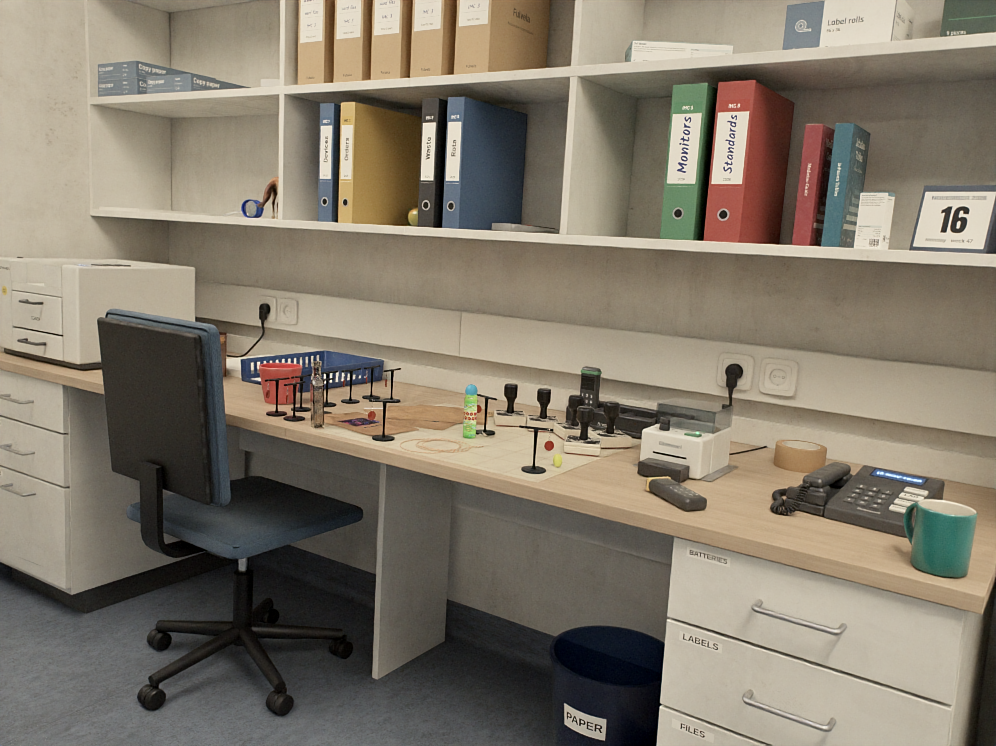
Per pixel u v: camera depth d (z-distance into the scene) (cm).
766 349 201.6
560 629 246.7
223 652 249.4
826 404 195.3
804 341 201.4
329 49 238.5
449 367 260.0
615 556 234.5
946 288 184.3
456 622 267.4
